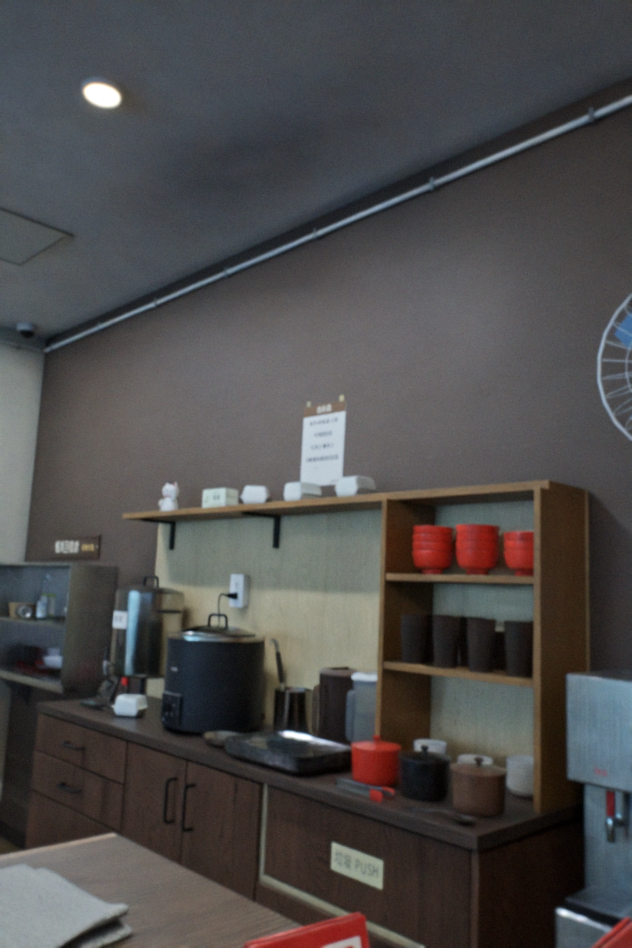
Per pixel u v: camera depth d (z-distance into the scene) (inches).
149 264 136.63
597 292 81.92
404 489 97.30
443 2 73.45
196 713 96.84
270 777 79.16
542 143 89.44
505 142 93.27
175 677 99.02
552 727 71.19
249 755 83.02
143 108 91.85
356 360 106.56
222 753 87.71
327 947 14.93
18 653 165.43
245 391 123.70
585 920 59.87
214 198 112.41
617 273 80.58
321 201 111.93
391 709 84.38
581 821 73.49
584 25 75.59
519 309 88.64
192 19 77.07
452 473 92.30
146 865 27.60
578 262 84.02
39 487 173.63
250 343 124.46
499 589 84.77
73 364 169.65
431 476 94.51
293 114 91.75
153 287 147.15
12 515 173.12
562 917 61.10
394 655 85.41
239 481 121.68
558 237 86.23
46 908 22.57
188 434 133.71
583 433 80.90
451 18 75.43
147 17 77.07
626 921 15.96
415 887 65.83
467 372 92.72
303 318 115.85
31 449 177.34
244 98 89.15
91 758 104.72
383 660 84.10
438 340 96.60
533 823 67.08
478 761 69.17
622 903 60.79
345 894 71.17
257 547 115.25
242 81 86.17
